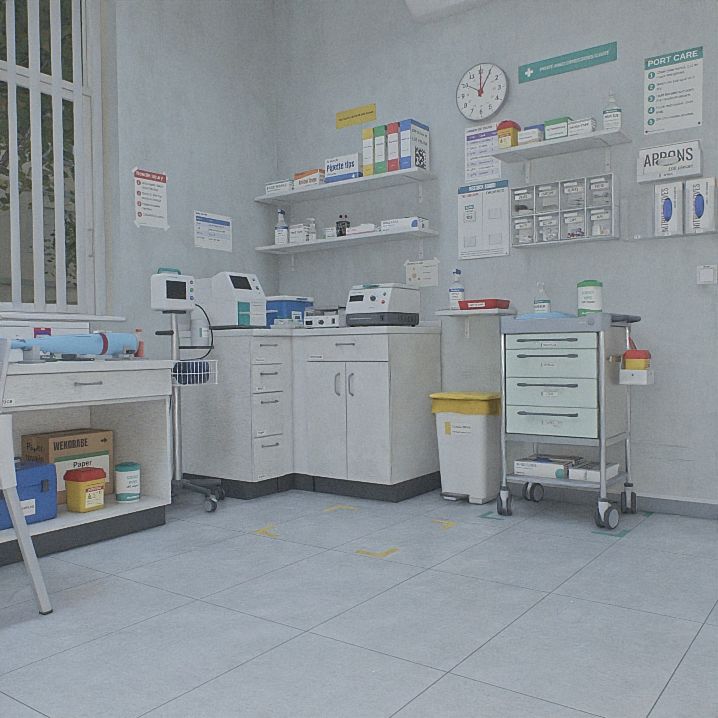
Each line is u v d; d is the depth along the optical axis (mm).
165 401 3212
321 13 4462
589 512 3367
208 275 4226
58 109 3520
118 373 2982
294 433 3977
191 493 3944
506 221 3758
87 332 3510
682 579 2394
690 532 2987
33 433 3317
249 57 4504
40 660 1835
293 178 4628
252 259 4525
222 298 3858
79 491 2976
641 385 3383
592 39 3481
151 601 2255
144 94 3857
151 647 1905
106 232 3805
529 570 2512
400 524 3190
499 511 3313
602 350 3028
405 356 3698
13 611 2185
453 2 3797
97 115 3679
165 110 3971
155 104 3916
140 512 3143
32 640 1963
